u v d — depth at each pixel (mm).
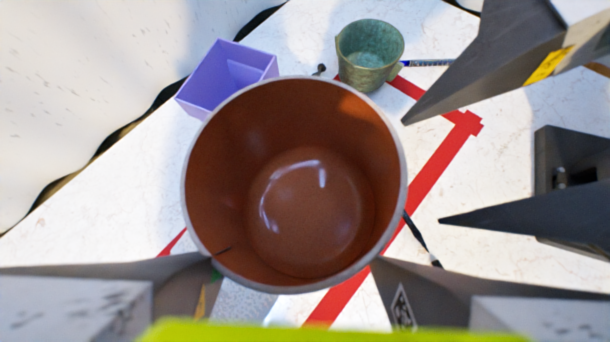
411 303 70
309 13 419
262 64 264
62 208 314
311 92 110
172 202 310
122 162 333
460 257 271
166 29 314
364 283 267
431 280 61
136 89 333
